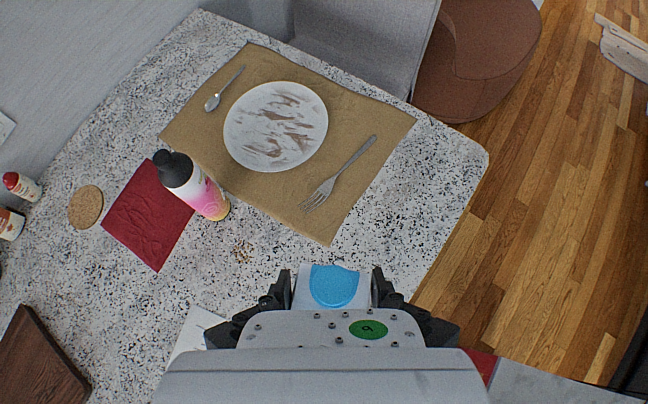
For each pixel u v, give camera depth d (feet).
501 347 4.212
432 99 4.893
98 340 1.716
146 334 1.724
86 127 2.258
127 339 1.716
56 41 1.739
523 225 4.786
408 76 3.086
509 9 4.490
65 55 1.859
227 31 2.468
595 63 5.813
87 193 2.037
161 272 1.846
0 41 1.378
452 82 4.429
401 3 2.510
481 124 5.415
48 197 2.075
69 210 2.003
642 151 5.065
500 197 4.962
